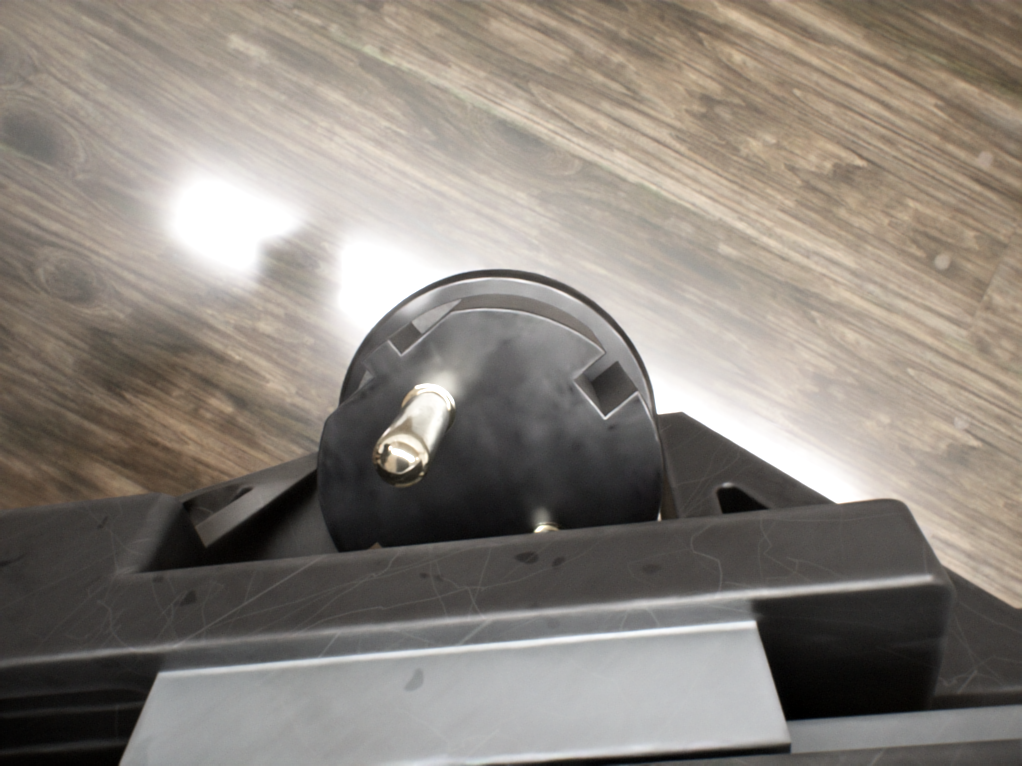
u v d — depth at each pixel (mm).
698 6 198
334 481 82
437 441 68
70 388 195
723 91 197
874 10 198
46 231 196
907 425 195
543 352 79
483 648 52
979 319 196
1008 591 195
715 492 92
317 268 196
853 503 53
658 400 195
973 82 198
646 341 196
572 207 197
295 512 92
